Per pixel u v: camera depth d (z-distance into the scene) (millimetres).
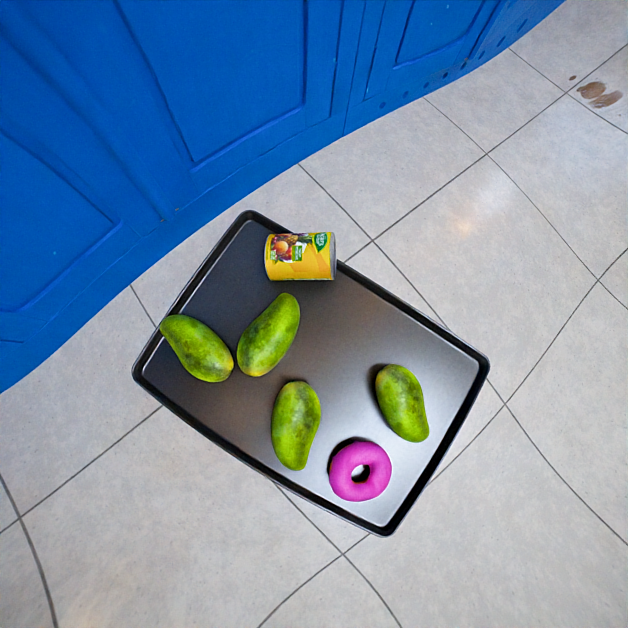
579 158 662
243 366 475
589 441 505
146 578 433
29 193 271
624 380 534
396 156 627
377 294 554
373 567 448
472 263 578
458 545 458
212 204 538
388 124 648
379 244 578
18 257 316
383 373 480
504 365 535
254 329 488
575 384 529
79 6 203
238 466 485
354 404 514
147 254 517
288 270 493
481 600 441
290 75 387
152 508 459
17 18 189
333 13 330
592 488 486
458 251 582
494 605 441
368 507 474
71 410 490
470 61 664
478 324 551
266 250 490
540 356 541
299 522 466
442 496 479
